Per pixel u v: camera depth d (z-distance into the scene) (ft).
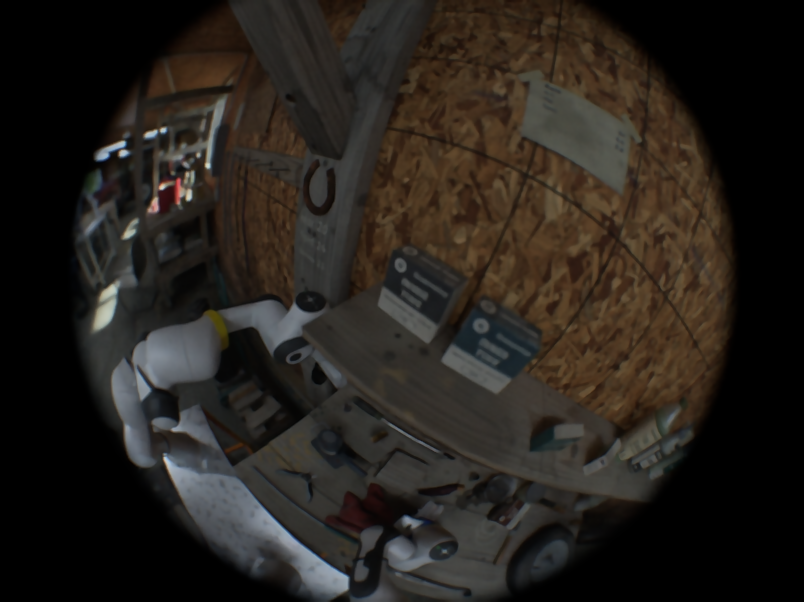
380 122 1.258
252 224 3.130
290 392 4.100
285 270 2.790
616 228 0.754
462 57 0.812
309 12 0.311
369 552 0.414
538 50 0.497
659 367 0.577
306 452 1.709
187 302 5.129
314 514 1.014
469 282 1.439
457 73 0.904
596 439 0.797
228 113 3.233
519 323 1.084
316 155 1.520
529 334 1.029
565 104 0.638
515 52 0.601
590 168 0.733
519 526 0.935
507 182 1.085
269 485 1.096
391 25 0.700
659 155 0.320
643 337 0.715
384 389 1.076
